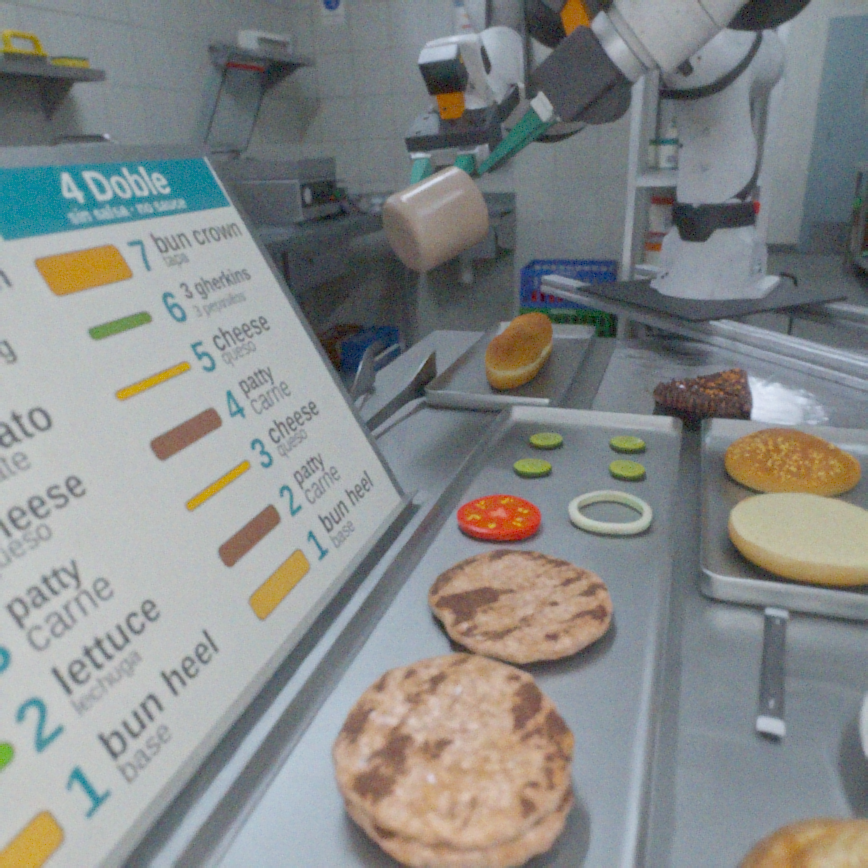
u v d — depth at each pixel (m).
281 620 0.441
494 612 0.438
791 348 0.913
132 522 0.378
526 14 0.817
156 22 2.761
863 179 7.098
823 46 6.859
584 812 0.324
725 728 0.369
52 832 0.293
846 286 5.895
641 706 0.383
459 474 0.624
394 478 0.610
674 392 0.741
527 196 3.577
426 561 0.522
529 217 3.609
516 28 1.001
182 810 0.334
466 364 0.974
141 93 2.720
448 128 0.800
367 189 3.818
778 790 0.334
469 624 0.429
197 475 0.428
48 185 0.414
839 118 6.986
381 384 0.917
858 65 6.796
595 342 1.070
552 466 0.666
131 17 2.641
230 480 0.449
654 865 0.302
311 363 0.569
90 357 0.395
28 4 2.241
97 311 0.410
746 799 0.330
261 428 0.491
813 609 0.448
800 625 0.444
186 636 0.381
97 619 0.343
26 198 0.398
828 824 0.256
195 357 0.463
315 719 0.382
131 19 2.641
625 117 3.320
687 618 0.454
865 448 0.677
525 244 3.662
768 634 0.428
